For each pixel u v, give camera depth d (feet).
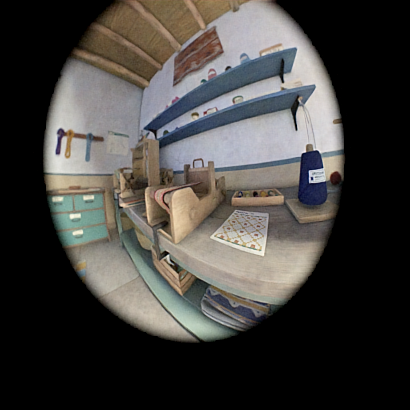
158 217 1.109
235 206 1.375
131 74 5.194
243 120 2.399
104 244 2.882
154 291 1.301
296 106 1.303
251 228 0.752
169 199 0.752
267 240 0.539
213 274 0.452
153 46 4.074
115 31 2.500
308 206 0.590
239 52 2.391
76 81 2.738
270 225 0.698
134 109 6.513
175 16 2.792
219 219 1.071
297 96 1.171
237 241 0.638
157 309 1.180
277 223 0.681
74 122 2.969
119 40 2.860
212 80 2.244
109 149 4.857
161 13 2.534
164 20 2.876
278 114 1.813
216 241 0.697
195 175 1.625
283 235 0.507
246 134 2.346
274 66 1.517
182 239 0.761
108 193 4.533
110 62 3.798
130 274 1.988
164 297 1.205
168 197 0.834
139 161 3.132
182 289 1.327
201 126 2.749
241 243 0.603
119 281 1.599
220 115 2.187
